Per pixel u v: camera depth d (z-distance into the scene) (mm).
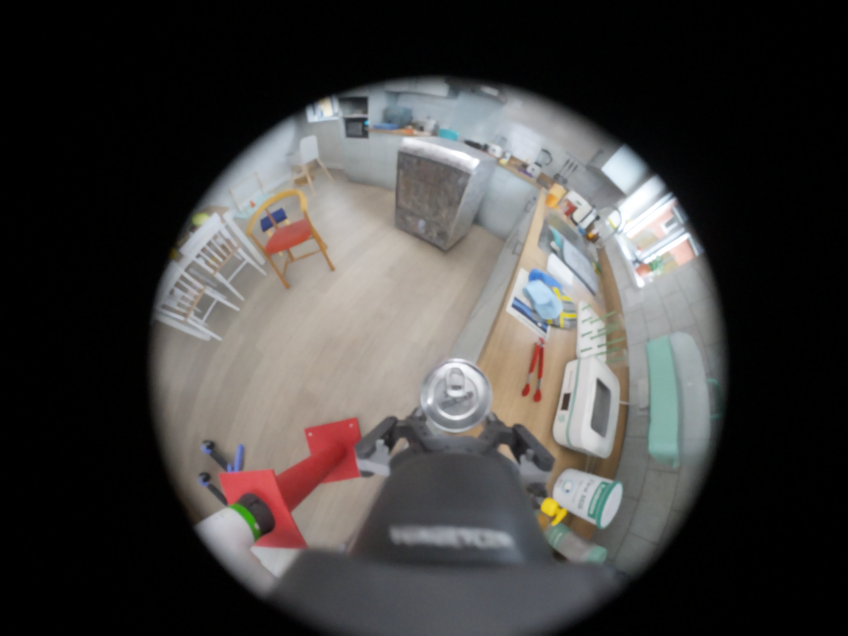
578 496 268
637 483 232
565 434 333
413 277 1423
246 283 1027
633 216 531
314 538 777
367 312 1265
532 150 867
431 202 1102
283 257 1176
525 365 401
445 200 1037
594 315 535
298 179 1293
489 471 52
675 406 115
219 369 833
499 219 1595
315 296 1190
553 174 1015
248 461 781
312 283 1204
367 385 1159
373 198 1598
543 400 394
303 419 996
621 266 556
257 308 1033
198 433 630
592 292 614
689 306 193
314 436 982
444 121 829
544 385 404
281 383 1000
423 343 1313
